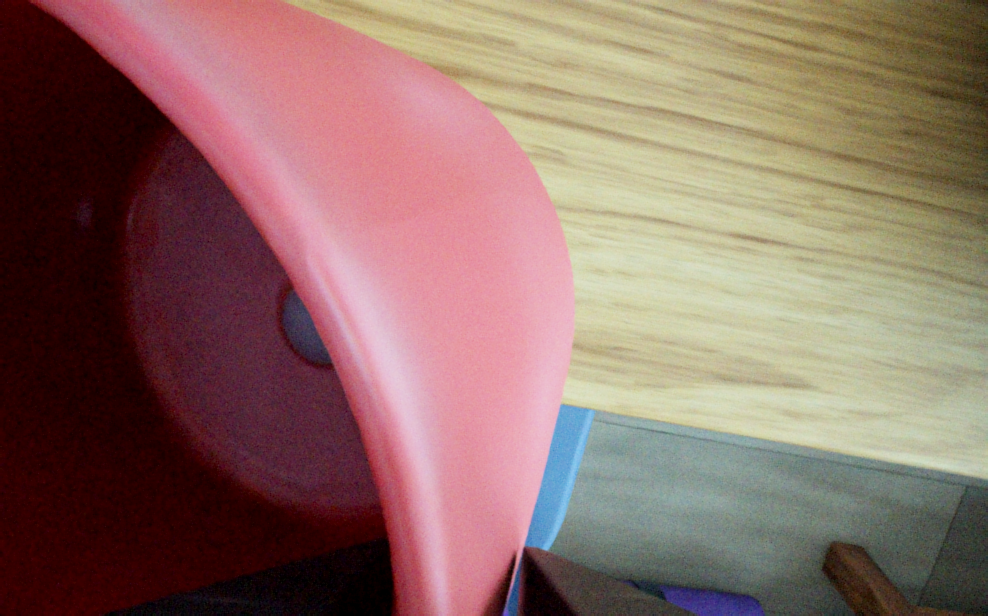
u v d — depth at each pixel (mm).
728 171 255
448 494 80
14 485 165
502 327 108
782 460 1171
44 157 164
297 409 182
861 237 266
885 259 269
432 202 102
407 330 81
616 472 1147
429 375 82
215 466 189
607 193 253
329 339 76
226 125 75
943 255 270
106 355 185
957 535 1235
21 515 164
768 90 250
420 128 114
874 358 277
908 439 286
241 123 75
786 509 1192
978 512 1229
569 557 1172
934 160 262
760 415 278
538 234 142
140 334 189
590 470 1142
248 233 177
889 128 258
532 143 246
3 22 128
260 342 181
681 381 271
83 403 180
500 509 97
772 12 245
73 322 180
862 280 269
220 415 187
